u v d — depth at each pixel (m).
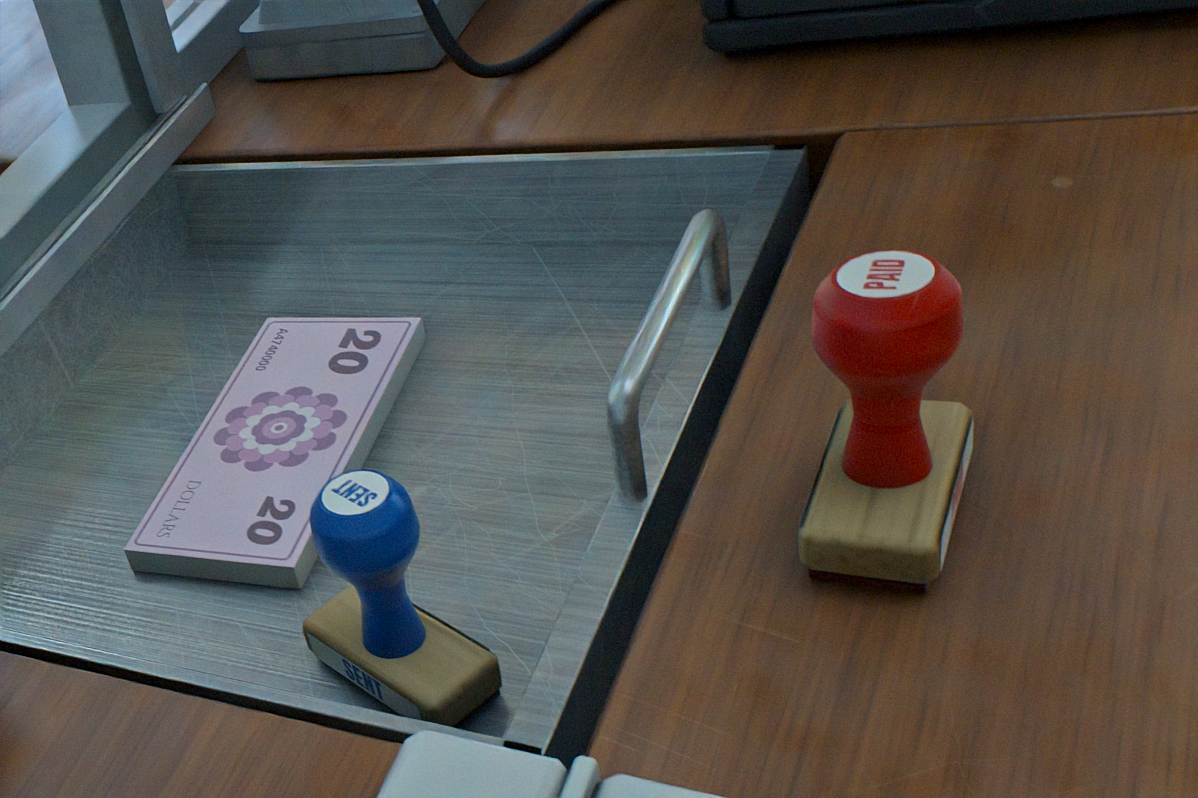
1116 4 0.534
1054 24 0.559
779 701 0.368
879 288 0.356
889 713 0.356
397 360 0.590
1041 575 0.373
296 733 0.411
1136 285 0.440
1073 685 0.347
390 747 0.396
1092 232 0.464
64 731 0.442
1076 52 0.541
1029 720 0.344
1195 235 0.449
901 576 0.376
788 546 0.405
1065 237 0.466
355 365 0.597
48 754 0.437
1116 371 0.417
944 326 0.353
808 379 0.454
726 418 0.453
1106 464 0.393
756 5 0.594
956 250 0.478
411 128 0.667
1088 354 0.425
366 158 0.671
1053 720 0.342
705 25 0.613
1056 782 0.330
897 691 0.360
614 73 0.643
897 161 0.525
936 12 0.563
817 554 0.385
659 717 0.376
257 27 0.744
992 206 0.489
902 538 0.372
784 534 0.409
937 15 0.564
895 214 0.503
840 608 0.384
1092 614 0.360
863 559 0.379
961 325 0.357
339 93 0.721
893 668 0.365
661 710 0.377
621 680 0.389
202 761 0.415
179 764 0.417
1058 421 0.409
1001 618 0.367
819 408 0.443
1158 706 0.337
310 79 0.745
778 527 0.412
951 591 0.377
